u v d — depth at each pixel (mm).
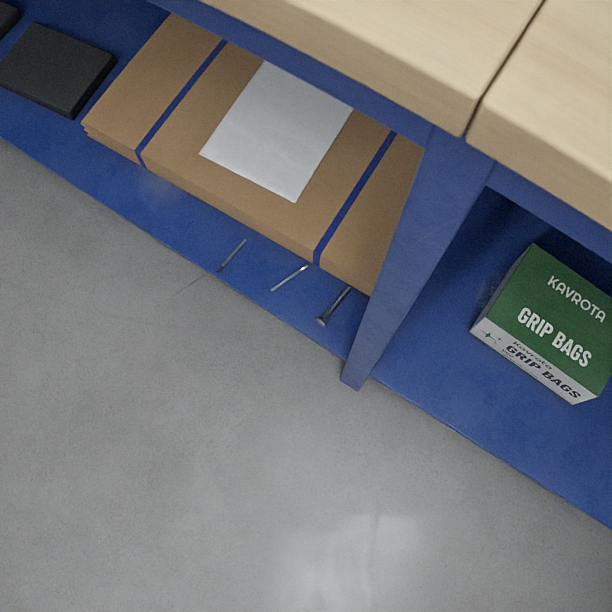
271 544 1056
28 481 1081
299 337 1152
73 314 1162
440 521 1066
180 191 1042
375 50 267
